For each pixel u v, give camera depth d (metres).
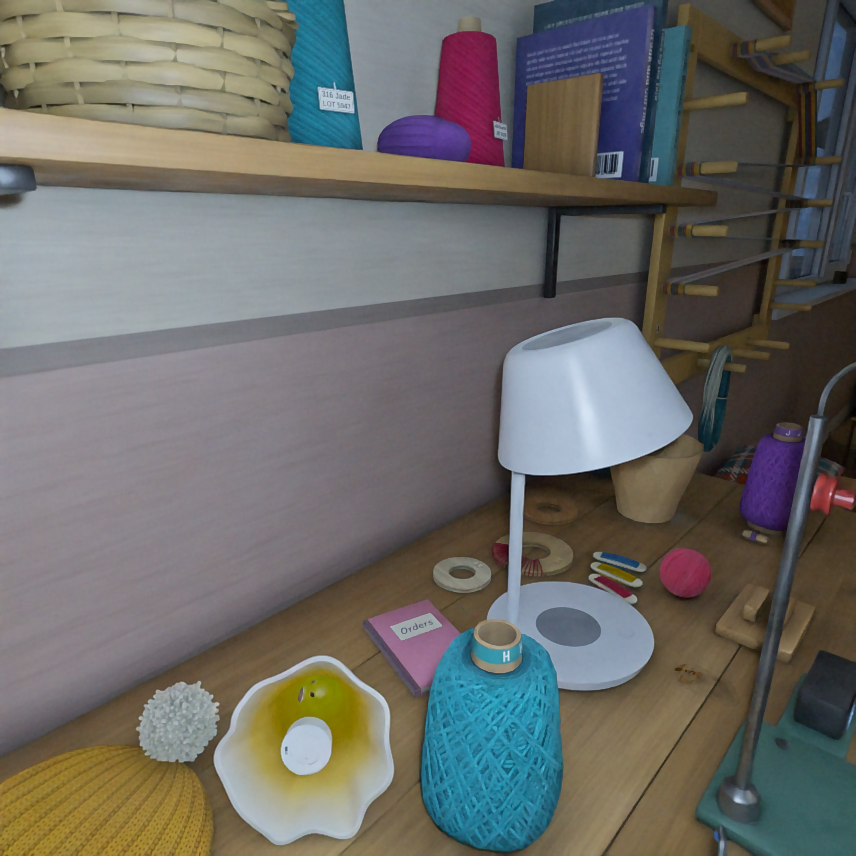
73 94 0.357
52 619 0.578
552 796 0.463
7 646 0.554
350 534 0.850
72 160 0.313
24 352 0.514
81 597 0.593
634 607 0.778
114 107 0.361
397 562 0.881
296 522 0.773
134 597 0.634
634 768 0.548
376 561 0.884
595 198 0.712
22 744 0.582
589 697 0.630
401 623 0.731
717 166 1.216
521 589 0.787
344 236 0.733
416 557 0.894
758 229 1.899
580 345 0.553
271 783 0.510
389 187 0.509
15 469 0.528
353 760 0.525
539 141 0.844
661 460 0.929
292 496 0.760
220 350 0.645
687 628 0.738
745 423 2.283
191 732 0.529
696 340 1.705
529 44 0.859
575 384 0.550
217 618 0.716
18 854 0.448
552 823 0.497
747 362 2.128
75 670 0.605
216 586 0.705
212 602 0.706
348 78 0.554
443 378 0.927
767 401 2.461
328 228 0.714
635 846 0.479
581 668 0.645
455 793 0.450
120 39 0.345
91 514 0.583
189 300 0.609
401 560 0.886
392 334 0.827
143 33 0.348
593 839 0.485
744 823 0.482
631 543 0.935
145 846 0.452
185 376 0.623
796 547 0.417
